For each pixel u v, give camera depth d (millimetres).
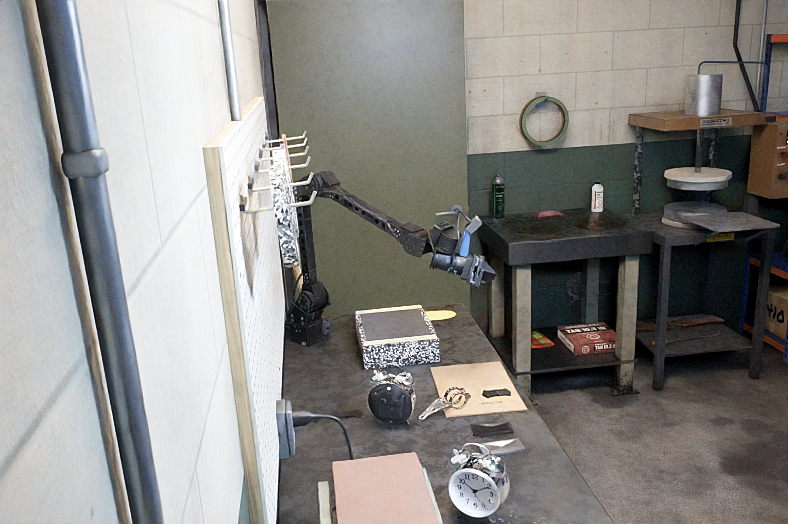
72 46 327
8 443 265
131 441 384
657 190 4070
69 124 335
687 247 4199
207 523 663
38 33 335
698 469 3055
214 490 719
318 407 1881
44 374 305
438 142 3552
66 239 348
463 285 3783
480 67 3733
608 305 4233
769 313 4177
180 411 585
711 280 4189
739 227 3326
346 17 3338
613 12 3750
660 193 4078
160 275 555
